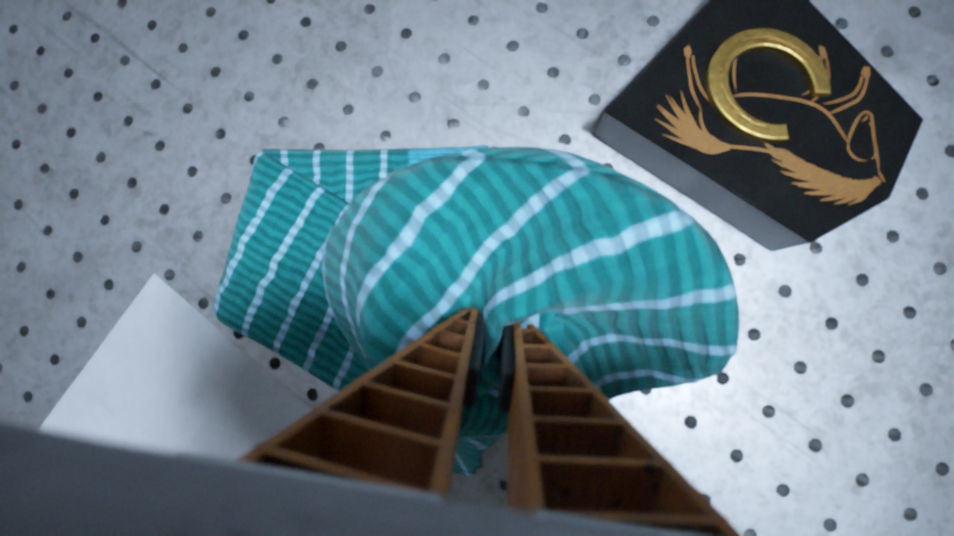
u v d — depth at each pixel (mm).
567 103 237
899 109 193
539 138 237
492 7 245
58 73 266
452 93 243
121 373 246
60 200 259
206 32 259
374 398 67
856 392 213
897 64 224
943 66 221
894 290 215
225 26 258
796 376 216
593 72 237
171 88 258
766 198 195
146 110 258
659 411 220
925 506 206
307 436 56
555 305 102
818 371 215
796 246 221
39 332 253
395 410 66
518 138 238
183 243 249
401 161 238
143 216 253
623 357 124
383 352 104
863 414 212
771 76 199
